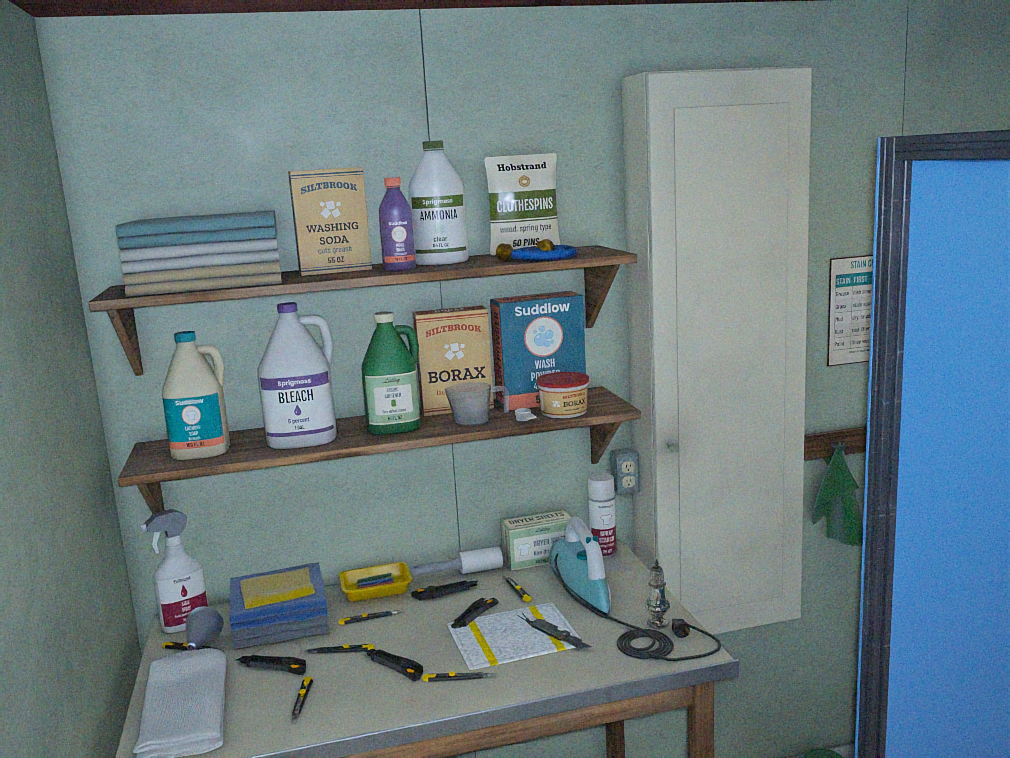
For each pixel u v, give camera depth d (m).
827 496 2.438
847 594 2.593
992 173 1.265
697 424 2.176
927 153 1.126
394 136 2.018
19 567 1.325
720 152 2.043
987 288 1.303
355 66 1.967
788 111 2.061
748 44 2.172
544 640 1.880
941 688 1.444
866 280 2.384
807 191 2.118
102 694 1.721
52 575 1.485
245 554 2.139
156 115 1.892
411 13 1.971
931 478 1.351
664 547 2.230
